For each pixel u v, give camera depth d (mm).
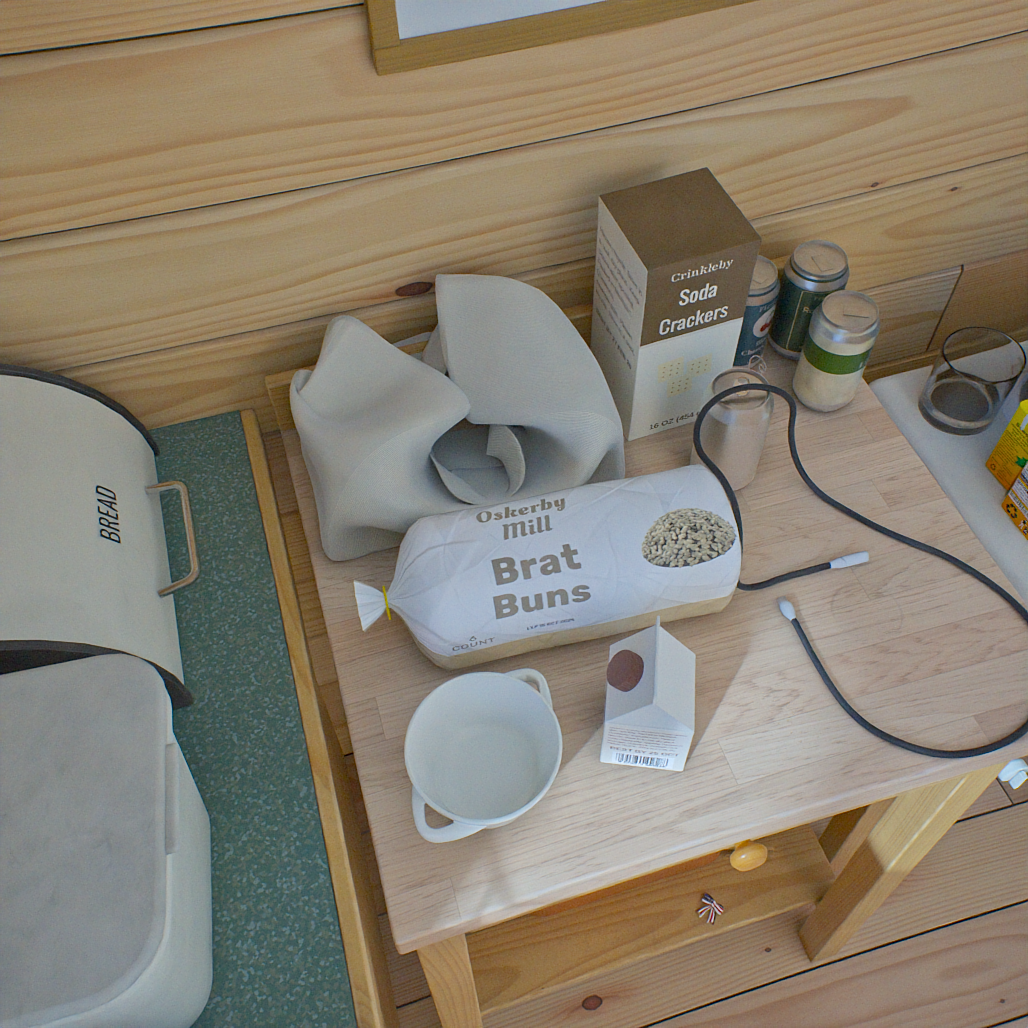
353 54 843
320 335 1059
